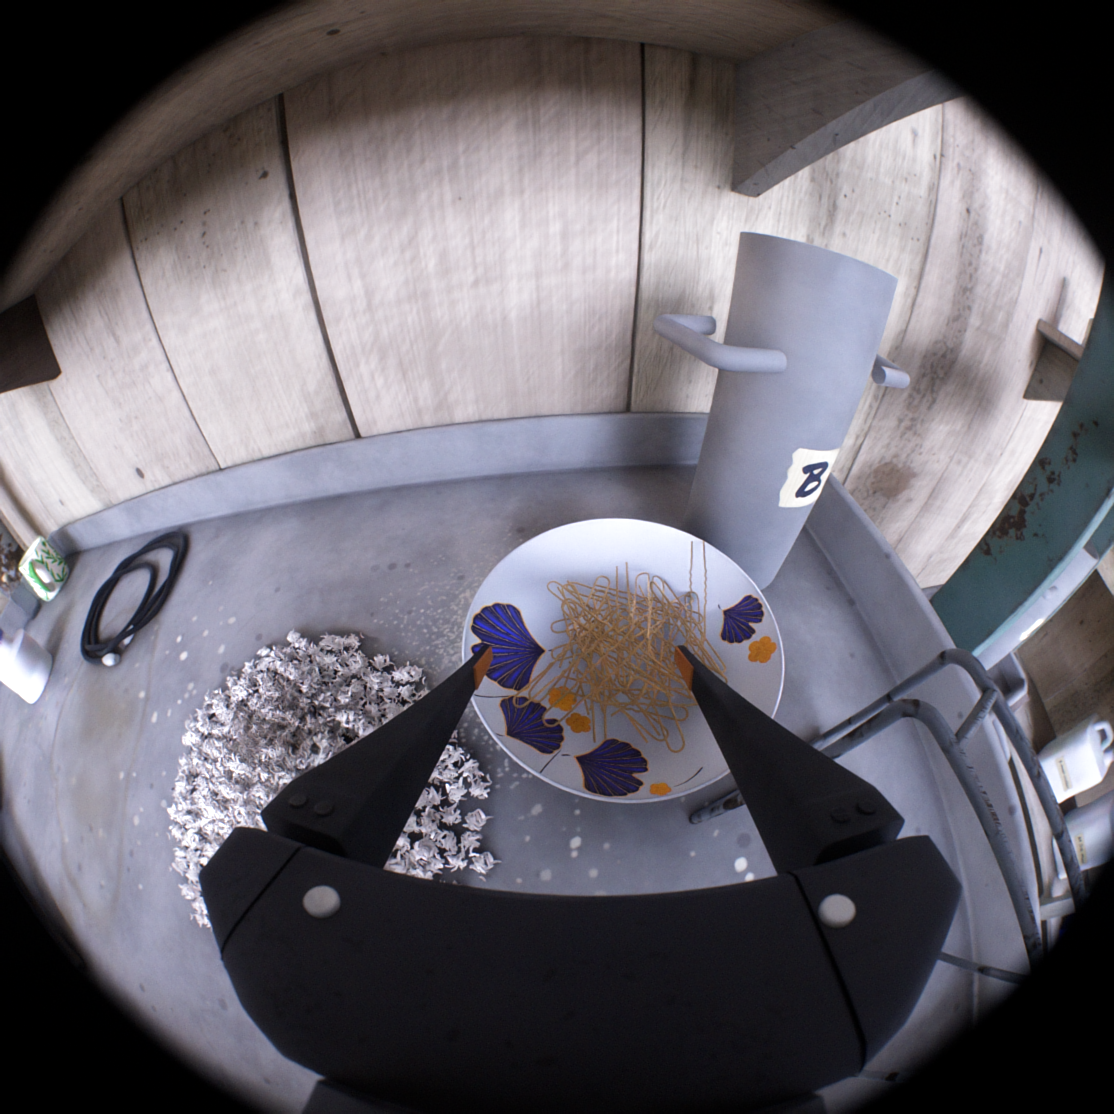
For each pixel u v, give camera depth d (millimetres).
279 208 180
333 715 211
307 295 248
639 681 224
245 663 226
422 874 147
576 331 313
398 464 364
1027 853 62
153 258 157
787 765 72
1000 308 219
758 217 224
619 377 351
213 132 93
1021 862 62
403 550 317
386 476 373
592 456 381
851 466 449
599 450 376
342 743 186
